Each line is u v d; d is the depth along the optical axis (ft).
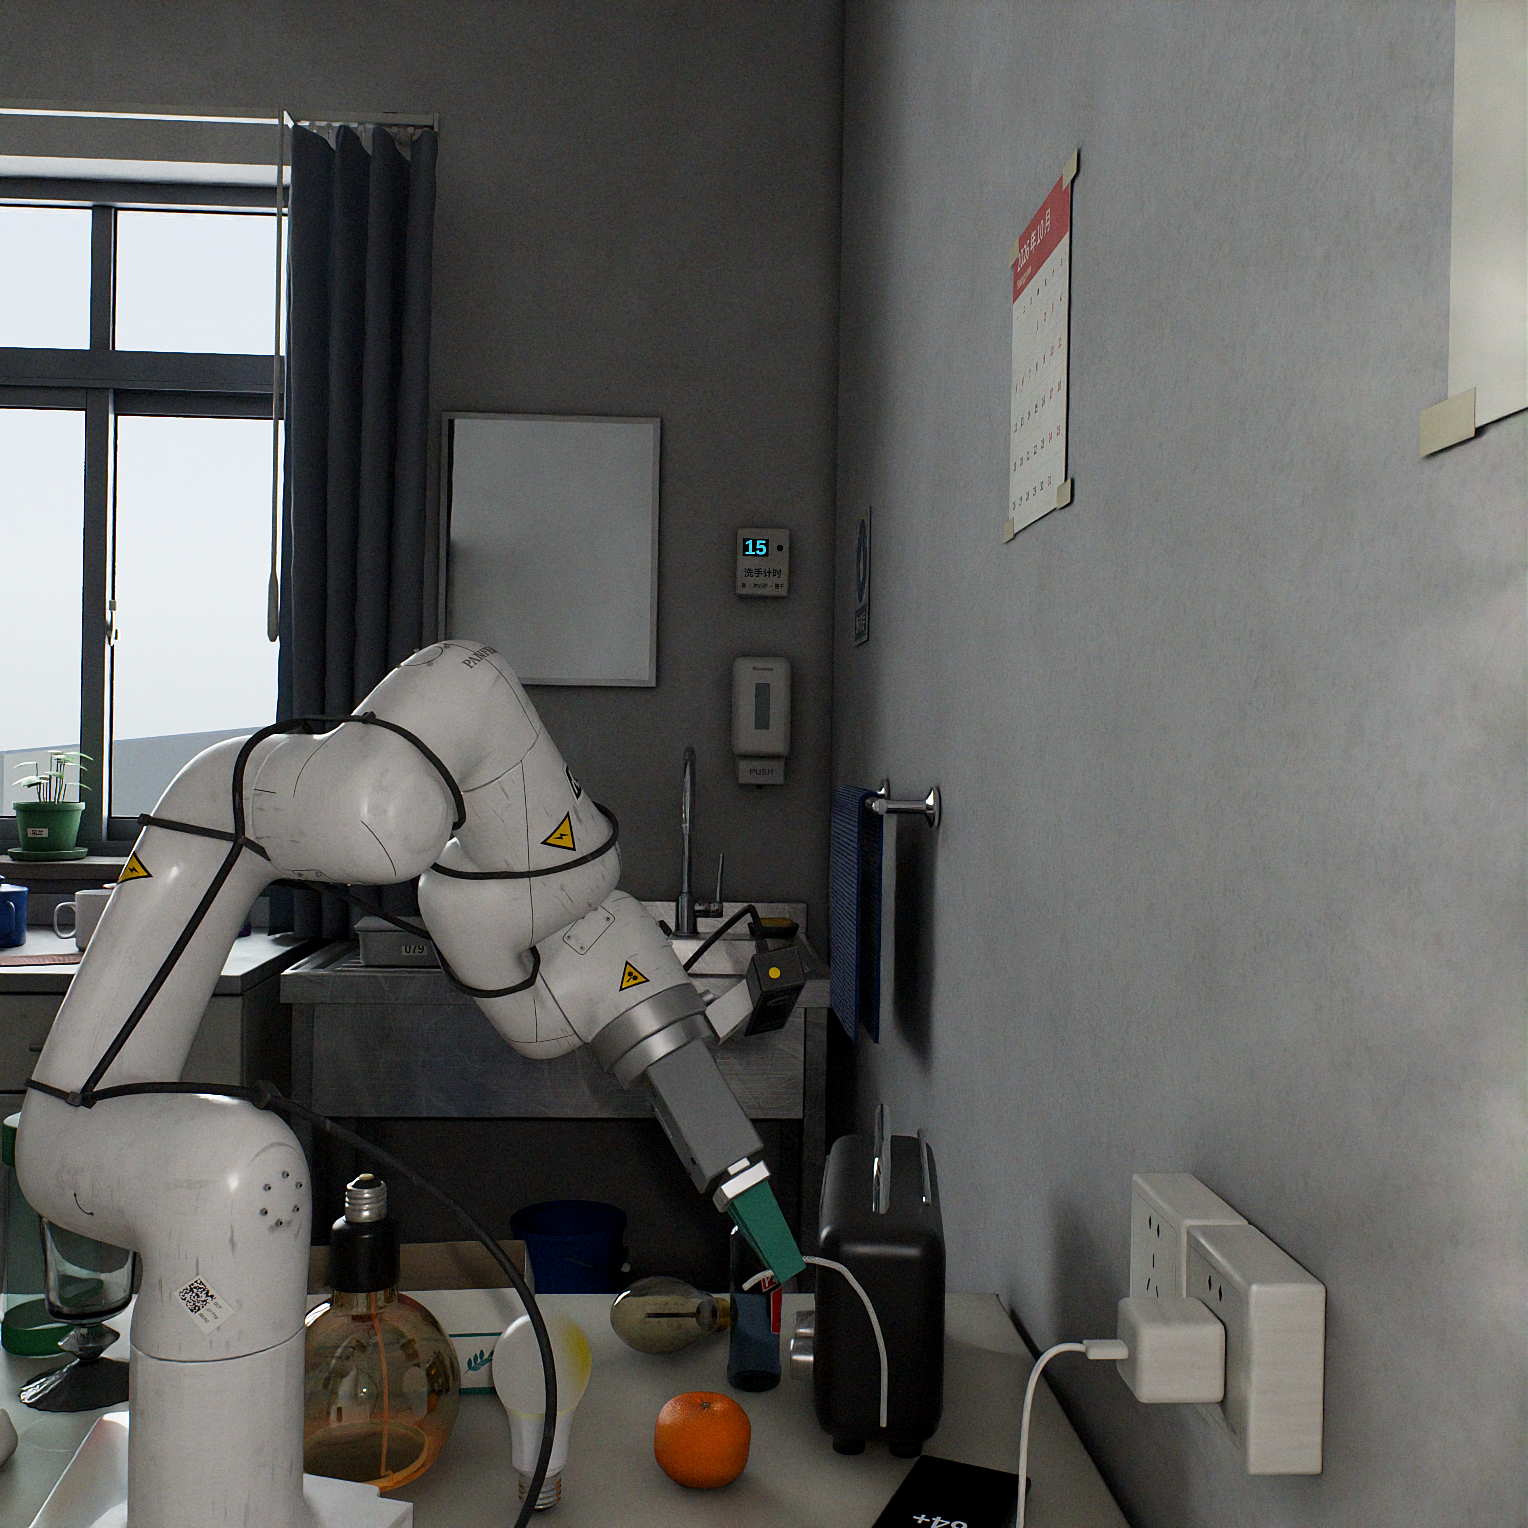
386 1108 7.496
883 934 6.877
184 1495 2.213
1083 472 3.564
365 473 8.597
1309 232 2.288
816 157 9.404
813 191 9.405
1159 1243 2.560
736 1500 3.010
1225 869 2.594
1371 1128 2.033
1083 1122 3.464
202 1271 2.206
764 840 9.418
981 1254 4.577
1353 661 2.113
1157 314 3.023
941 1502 2.933
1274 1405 2.155
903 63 6.724
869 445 7.724
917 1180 3.537
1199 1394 2.229
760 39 9.380
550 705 9.341
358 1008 7.485
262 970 7.714
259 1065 7.689
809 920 9.437
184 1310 2.208
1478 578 1.784
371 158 8.636
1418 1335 1.895
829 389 9.419
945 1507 2.914
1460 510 1.828
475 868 2.887
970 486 4.972
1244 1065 2.491
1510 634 1.713
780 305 9.399
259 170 9.311
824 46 9.402
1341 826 2.142
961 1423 3.373
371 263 8.589
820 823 9.436
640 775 9.374
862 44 8.361
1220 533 2.646
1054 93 3.913
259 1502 2.256
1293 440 2.335
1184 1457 2.746
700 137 9.365
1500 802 1.728
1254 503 2.491
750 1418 3.379
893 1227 3.197
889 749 6.788
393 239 8.866
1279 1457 2.156
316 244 8.689
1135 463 3.153
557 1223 8.660
